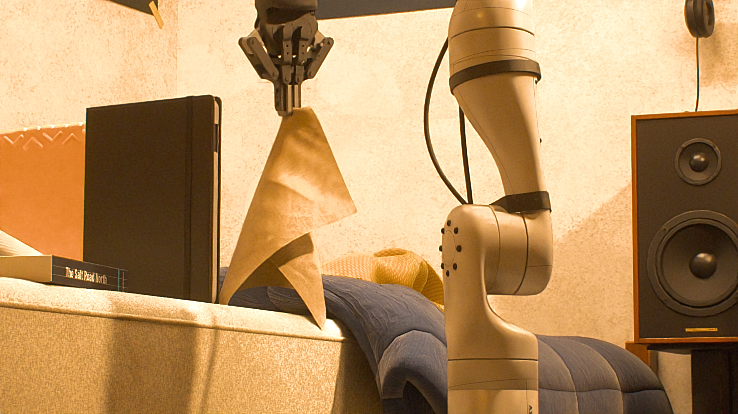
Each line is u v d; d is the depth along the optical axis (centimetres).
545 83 343.5
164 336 193.6
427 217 351.1
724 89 328.5
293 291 235.6
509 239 190.1
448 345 192.4
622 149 335.6
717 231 292.9
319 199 224.2
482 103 195.2
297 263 225.0
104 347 183.8
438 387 221.6
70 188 242.3
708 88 329.8
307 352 221.1
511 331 189.1
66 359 178.1
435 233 350.0
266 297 240.6
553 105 342.4
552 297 338.4
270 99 368.8
